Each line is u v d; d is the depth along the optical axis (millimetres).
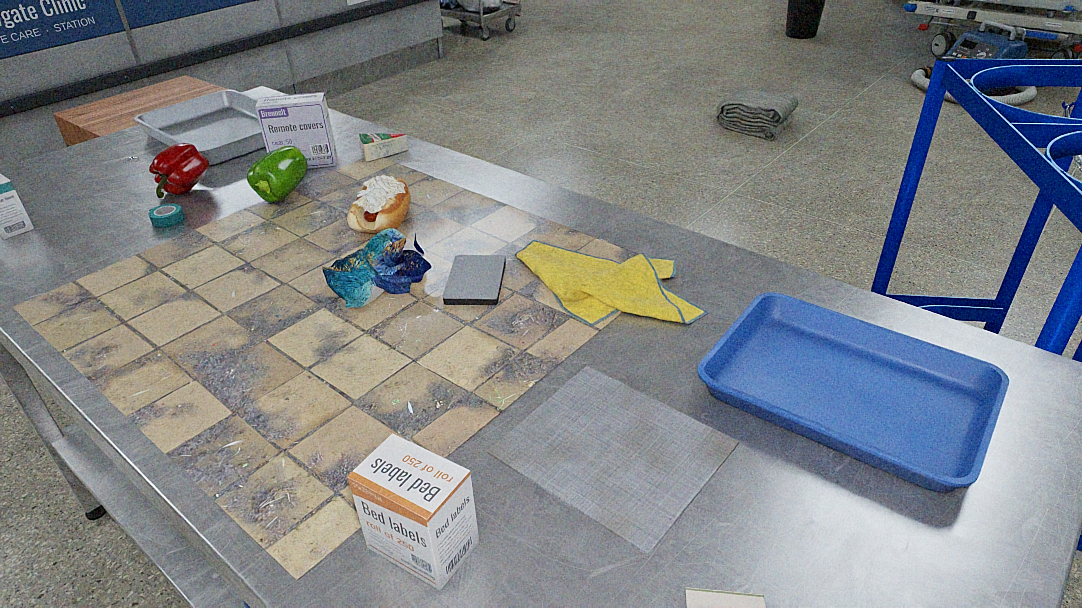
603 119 3899
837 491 712
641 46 4986
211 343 940
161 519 1466
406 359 900
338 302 1007
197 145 1490
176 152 1267
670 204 3075
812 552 656
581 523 691
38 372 917
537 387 851
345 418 817
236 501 725
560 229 1155
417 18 4606
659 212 3020
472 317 968
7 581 1669
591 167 3405
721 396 808
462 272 1037
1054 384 826
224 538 690
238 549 680
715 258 1071
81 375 898
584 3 6059
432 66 4773
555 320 956
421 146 1454
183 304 1016
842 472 731
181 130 1562
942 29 4508
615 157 3489
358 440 788
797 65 4537
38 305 1026
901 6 5632
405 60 4688
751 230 2872
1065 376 836
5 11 2973
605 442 770
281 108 1309
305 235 1167
